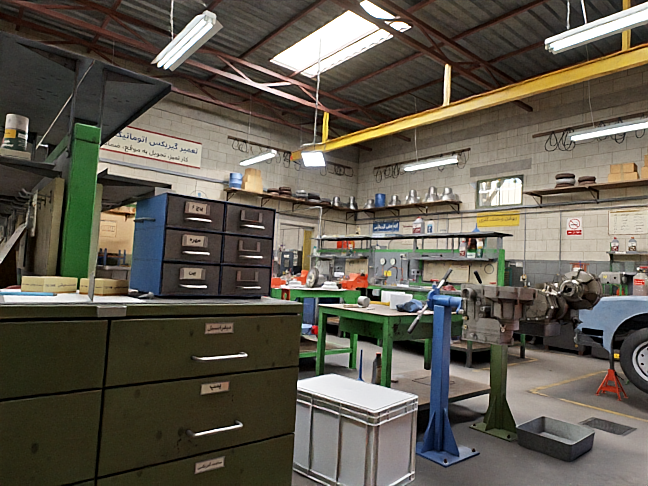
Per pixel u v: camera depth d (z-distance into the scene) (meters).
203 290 1.226
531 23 6.198
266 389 1.209
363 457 2.015
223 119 9.243
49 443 0.887
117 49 7.632
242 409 1.162
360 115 10.203
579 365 5.716
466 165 9.139
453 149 9.423
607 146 7.114
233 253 1.286
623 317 3.855
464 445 2.761
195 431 1.080
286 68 7.962
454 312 3.141
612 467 2.552
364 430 2.024
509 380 4.632
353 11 5.329
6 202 2.280
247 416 1.171
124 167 8.007
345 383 2.464
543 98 7.997
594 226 7.162
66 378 0.907
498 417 3.065
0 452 0.837
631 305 3.816
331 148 8.488
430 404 2.687
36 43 1.271
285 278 5.512
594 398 4.088
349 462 2.064
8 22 6.946
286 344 1.253
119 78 1.447
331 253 8.280
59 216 1.339
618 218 6.900
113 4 6.214
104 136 2.202
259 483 1.191
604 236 7.037
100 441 0.947
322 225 10.917
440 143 9.679
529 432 2.753
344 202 11.392
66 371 0.908
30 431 0.867
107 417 0.955
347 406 2.098
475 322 2.444
